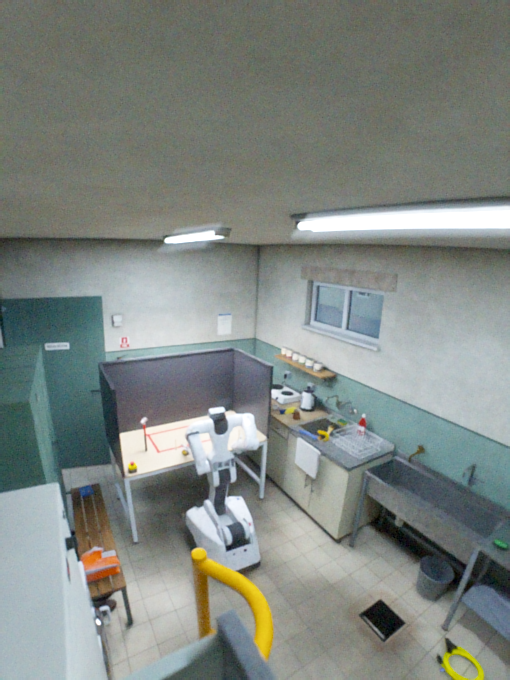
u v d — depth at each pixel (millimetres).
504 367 2108
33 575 607
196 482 3843
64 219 1703
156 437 3306
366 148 543
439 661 1916
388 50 273
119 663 1863
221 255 4394
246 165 707
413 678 1843
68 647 491
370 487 2733
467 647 2014
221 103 404
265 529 3170
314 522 3282
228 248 4418
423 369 2683
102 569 2031
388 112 397
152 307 4107
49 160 637
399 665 1915
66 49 285
